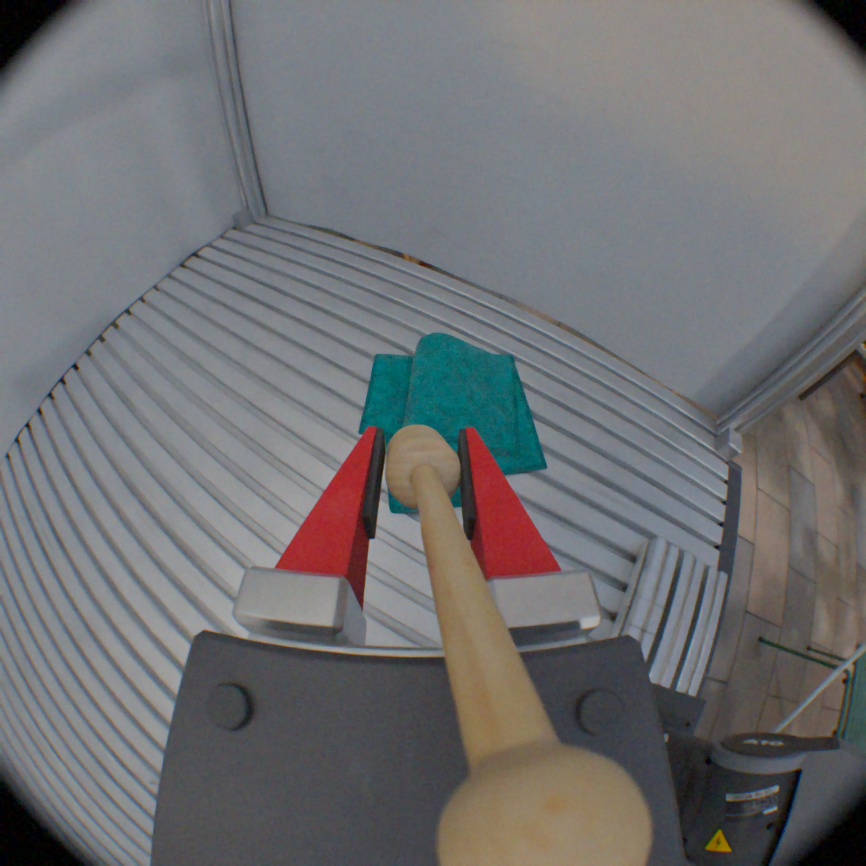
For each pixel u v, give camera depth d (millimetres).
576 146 247
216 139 357
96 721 142
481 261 416
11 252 167
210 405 323
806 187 139
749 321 269
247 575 53
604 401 374
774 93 102
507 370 367
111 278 336
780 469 1227
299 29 216
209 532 272
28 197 155
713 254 247
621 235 297
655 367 391
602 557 287
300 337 377
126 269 352
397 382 346
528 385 377
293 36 225
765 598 910
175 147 306
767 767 60
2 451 236
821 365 217
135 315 386
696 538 301
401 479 86
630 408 374
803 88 80
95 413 298
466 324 409
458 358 342
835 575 946
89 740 127
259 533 279
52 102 106
